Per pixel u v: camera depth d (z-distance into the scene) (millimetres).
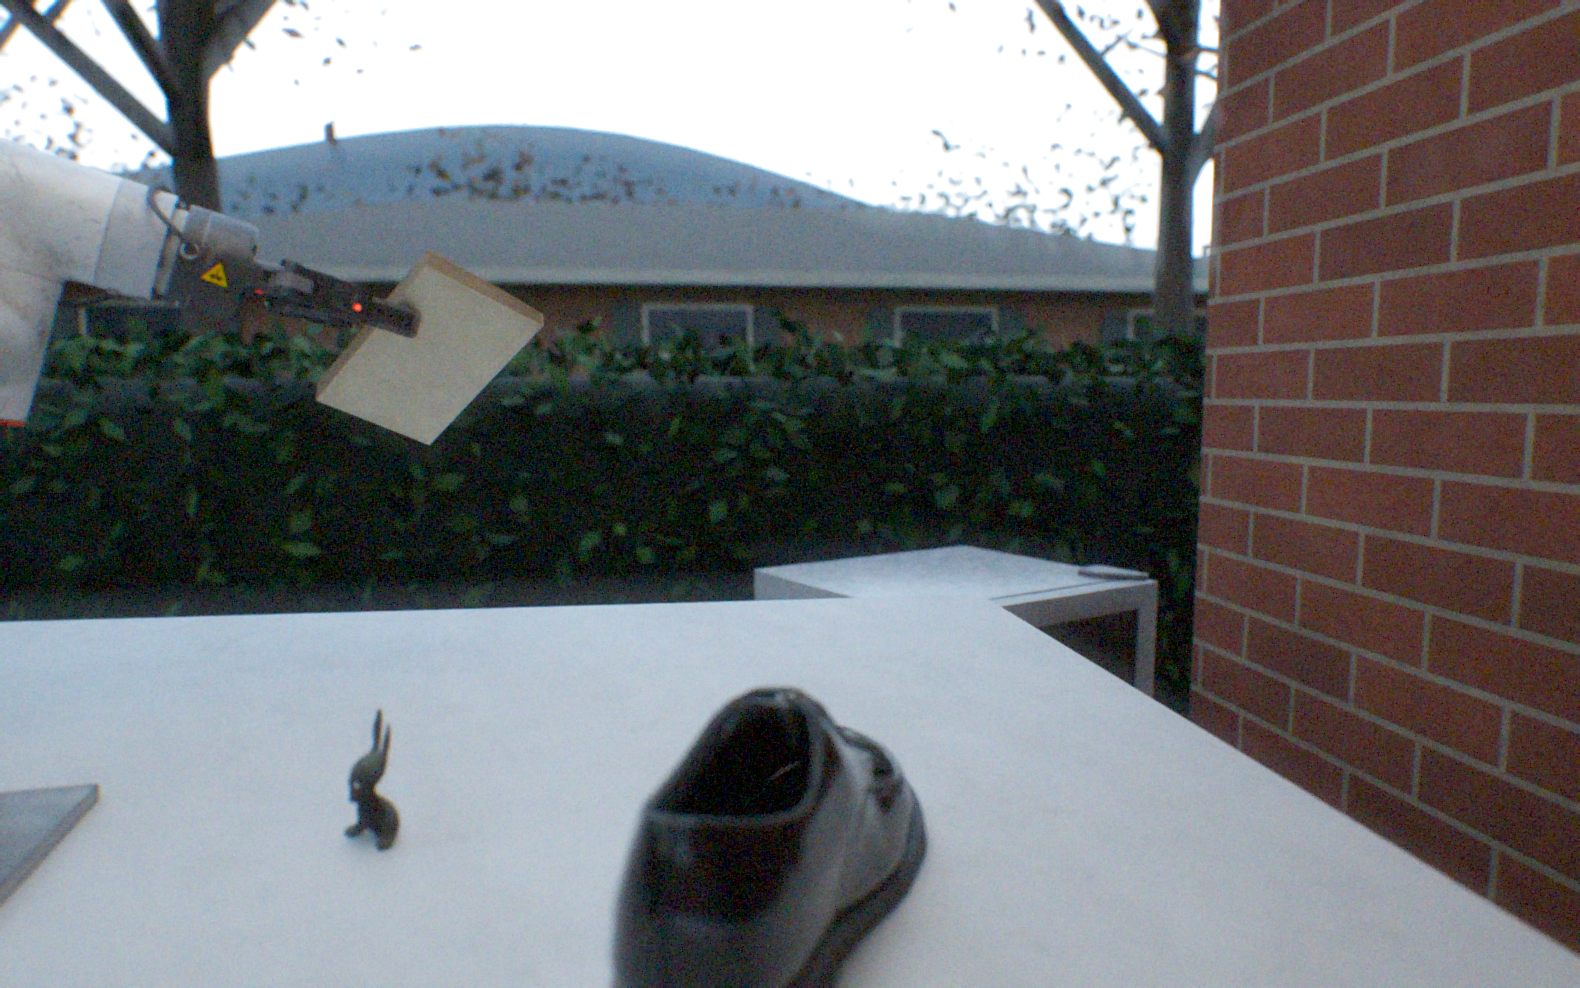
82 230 695
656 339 3000
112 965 448
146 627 1088
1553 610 892
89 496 2727
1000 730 757
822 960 412
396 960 452
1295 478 1236
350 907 498
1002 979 436
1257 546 1314
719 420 3008
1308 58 1194
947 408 3040
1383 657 1096
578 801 628
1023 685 871
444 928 479
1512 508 932
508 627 1088
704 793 475
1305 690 1225
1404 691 1067
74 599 2795
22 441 2667
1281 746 1272
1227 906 496
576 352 3129
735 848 360
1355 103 1119
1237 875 528
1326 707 1188
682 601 3053
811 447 2952
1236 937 468
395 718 787
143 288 729
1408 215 1048
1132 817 601
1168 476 3246
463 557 2941
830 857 417
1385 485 1089
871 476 3098
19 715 793
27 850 537
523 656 970
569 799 631
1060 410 3170
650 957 355
